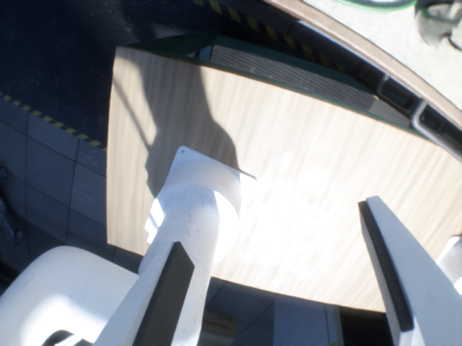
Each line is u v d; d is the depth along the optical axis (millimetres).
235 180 430
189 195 378
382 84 401
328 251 494
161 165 452
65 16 1012
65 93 1188
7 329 156
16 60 1128
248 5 941
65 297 208
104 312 214
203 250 317
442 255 465
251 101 385
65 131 1291
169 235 317
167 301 58
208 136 418
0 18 1026
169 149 436
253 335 1910
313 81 1042
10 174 1492
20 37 1071
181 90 389
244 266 537
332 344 1007
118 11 992
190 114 405
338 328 1059
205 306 1794
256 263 529
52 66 1129
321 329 1124
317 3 189
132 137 435
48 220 1623
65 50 1089
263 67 1043
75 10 998
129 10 986
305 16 196
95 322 211
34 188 1510
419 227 446
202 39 721
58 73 1144
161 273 62
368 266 502
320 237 481
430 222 438
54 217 1599
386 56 199
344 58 985
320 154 408
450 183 398
